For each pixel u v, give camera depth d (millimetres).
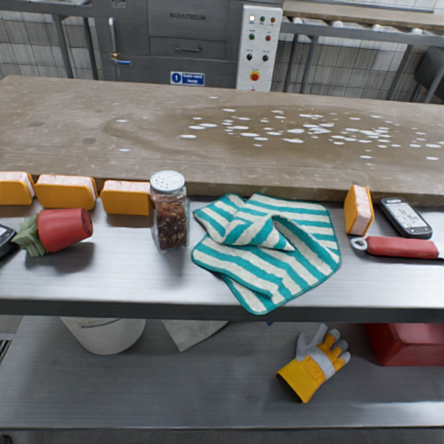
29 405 807
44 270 386
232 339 987
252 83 1849
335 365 913
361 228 463
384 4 2283
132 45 1759
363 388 905
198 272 403
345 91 2701
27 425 774
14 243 398
